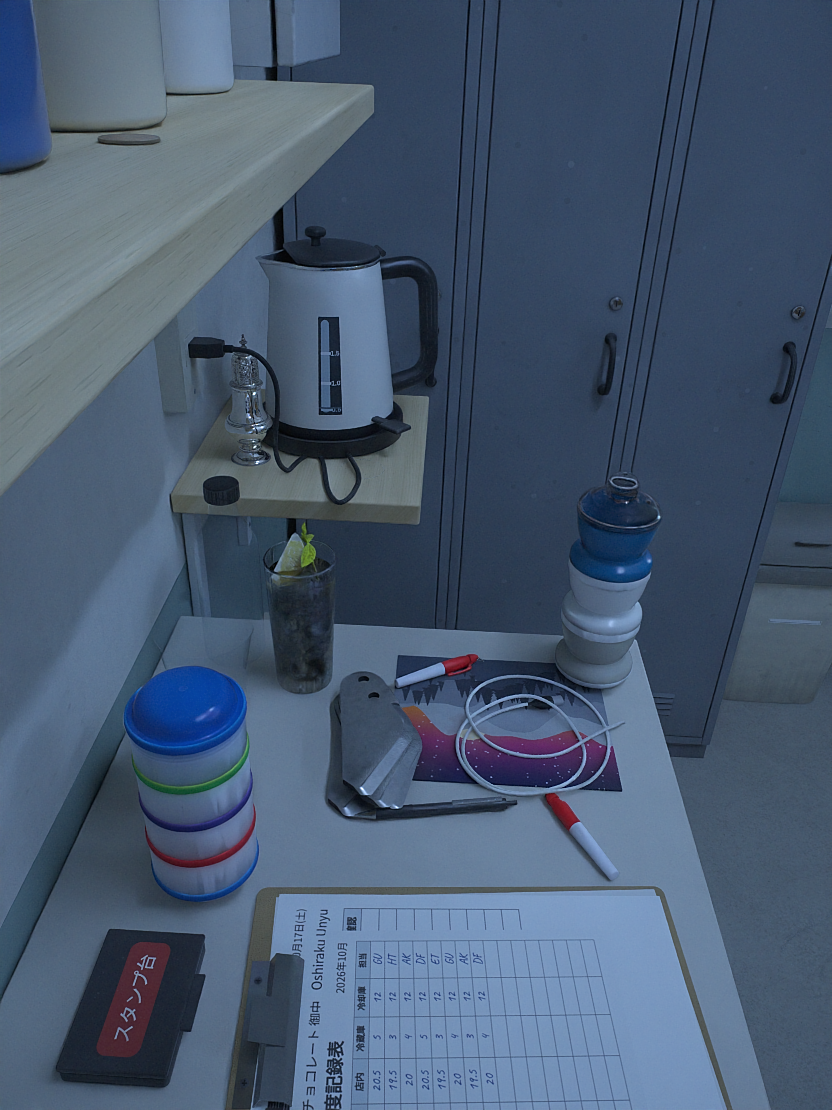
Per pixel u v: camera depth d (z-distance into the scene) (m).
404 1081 0.558
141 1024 0.572
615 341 1.472
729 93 1.279
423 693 0.887
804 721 2.084
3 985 0.610
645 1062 0.574
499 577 1.727
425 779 0.786
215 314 1.092
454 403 1.544
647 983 0.622
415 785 0.783
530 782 0.787
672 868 0.714
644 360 1.490
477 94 1.294
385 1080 0.558
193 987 0.596
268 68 1.325
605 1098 0.553
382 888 0.685
